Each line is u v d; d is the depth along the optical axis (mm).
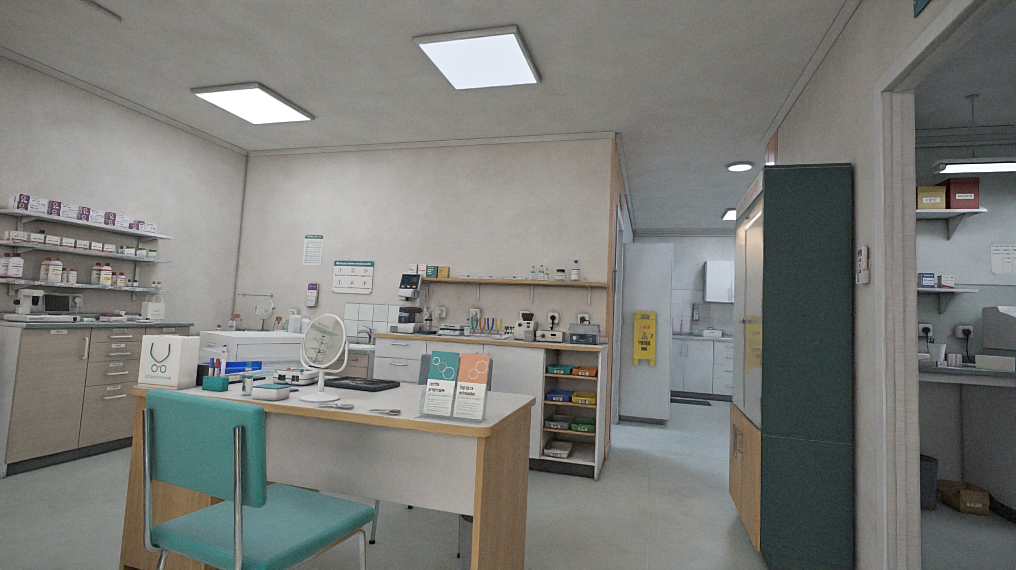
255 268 4866
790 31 2525
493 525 1657
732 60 2829
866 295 2073
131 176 3911
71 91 3495
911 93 1946
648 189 5685
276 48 2944
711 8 2373
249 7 2547
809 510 2153
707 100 3350
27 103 3253
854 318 2189
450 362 1672
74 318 3231
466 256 4268
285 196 4844
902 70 1797
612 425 5065
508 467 1817
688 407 6387
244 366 2840
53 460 3112
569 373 3441
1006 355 3163
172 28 2782
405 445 1869
